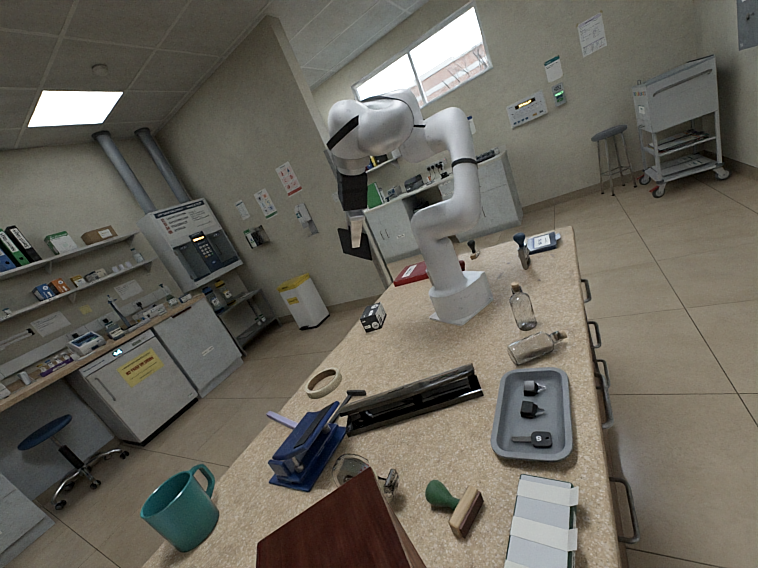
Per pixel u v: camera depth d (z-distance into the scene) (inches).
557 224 135.06
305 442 19.28
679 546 33.88
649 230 97.36
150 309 123.76
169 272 144.89
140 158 143.82
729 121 105.65
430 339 30.97
